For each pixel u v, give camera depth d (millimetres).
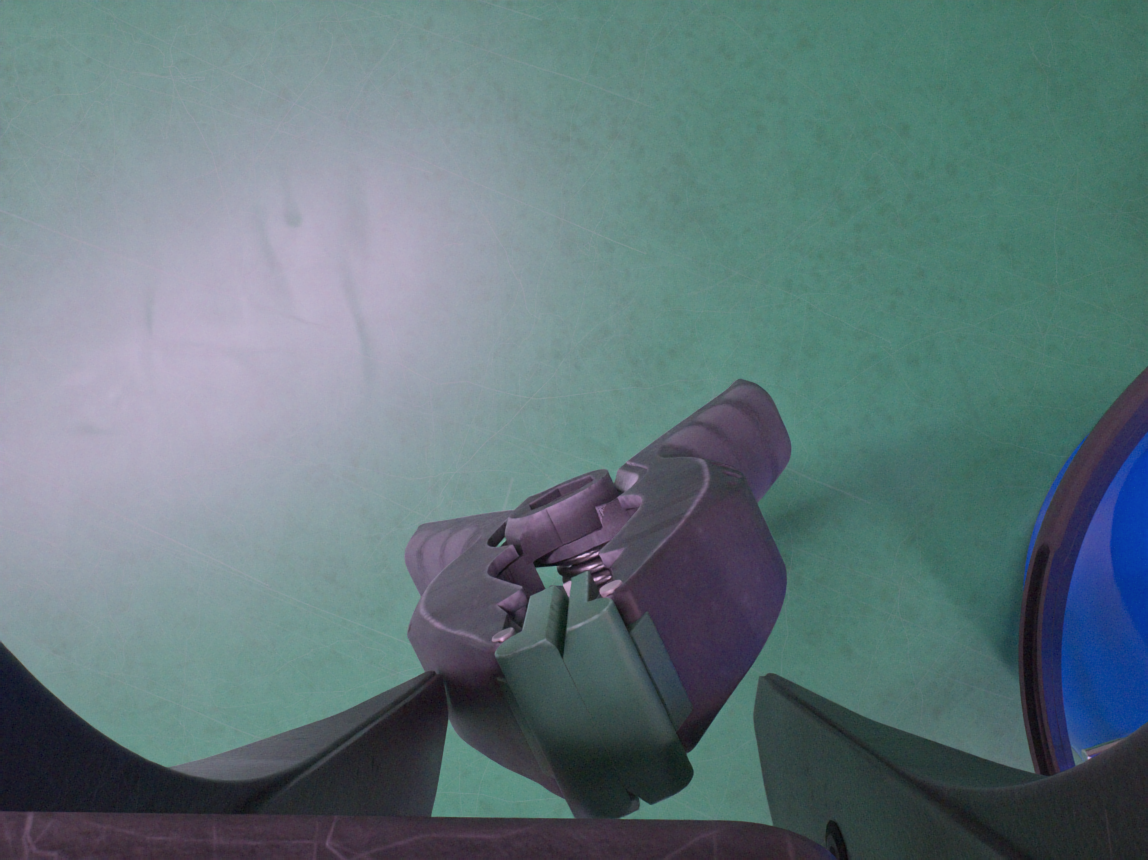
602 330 392
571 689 113
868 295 391
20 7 390
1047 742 297
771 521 393
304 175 391
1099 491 339
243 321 392
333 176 391
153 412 392
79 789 52
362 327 392
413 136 391
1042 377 392
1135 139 391
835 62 390
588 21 390
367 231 391
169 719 394
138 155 391
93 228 391
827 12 390
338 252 391
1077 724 364
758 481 220
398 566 393
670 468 174
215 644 394
